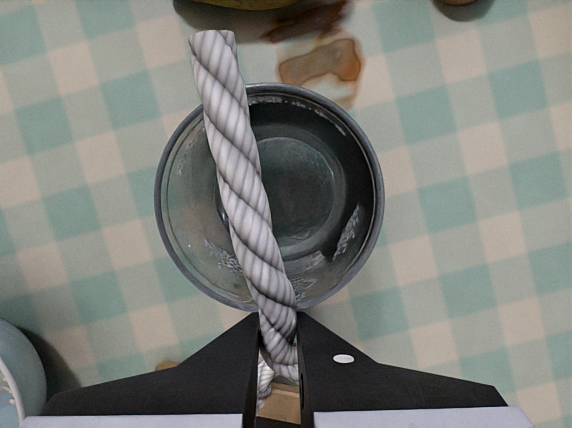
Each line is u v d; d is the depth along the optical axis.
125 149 0.237
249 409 0.083
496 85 0.229
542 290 0.240
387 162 0.235
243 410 0.073
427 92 0.231
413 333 0.244
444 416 0.069
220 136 0.096
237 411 0.073
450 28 0.227
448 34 0.227
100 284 0.245
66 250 0.244
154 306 0.246
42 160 0.239
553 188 0.234
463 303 0.242
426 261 0.240
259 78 0.232
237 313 0.245
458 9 0.226
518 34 0.226
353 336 0.245
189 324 0.246
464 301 0.242
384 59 0.229
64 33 0.231
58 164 0.239
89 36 0.231
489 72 0.229
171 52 0.231
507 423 0.067
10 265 0.245
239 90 0.096
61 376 0.251
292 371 0.129
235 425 0.067
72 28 0.231
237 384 0.081
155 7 0.229
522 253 0.238
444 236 0.238
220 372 0.086
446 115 0.232
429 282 0.241
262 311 0.114
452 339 0.244
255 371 0.106
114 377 0.251
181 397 0.076
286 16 0.228
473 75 0.229
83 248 0.243
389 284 0.242
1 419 0.242
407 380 0.082
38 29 0.232
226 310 0.245
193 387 0.079
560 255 0.238
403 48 0.228
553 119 0.230
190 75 0.232
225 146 0.096
